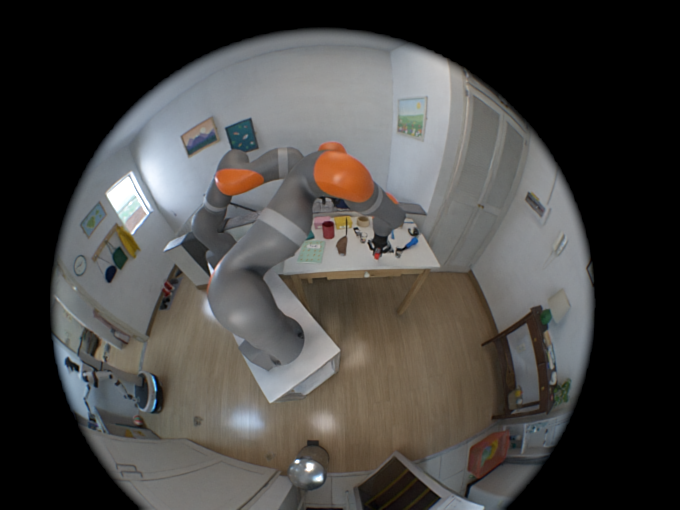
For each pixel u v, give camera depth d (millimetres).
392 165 1484
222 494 389
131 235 1137
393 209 534
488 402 930
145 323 1595
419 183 1085
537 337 493
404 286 1703
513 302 964
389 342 1420
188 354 1487
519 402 578
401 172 1336
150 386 1042
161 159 946
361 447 993
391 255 953
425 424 1006
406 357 1332
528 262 692
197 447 898
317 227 1123
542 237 427
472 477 511
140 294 1514
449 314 1482
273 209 328
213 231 740
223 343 1538
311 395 1253
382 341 1432
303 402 1227
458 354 1260
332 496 757
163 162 1007
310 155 319
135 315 1400
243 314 346
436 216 1122
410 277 1758
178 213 1859
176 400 1202
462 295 1576
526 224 595
